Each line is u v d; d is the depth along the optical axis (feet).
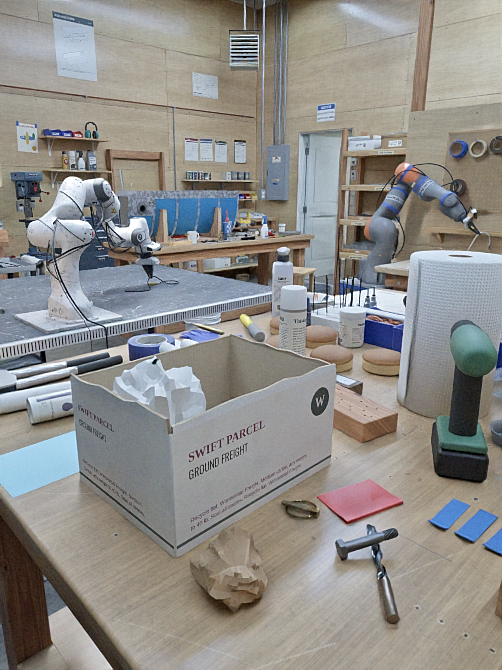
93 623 1.750
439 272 2.991
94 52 18.588
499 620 1.723
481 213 10.984
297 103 22.493
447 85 17.634
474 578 1.907
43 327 6.293
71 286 6.635
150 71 20.237
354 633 1.670
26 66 17.162
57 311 6.630
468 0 16.632
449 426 2.606
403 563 1.981
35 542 2.106
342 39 20.268
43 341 6.026
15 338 5.999
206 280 9.742
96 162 19.018
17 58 16.927
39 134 17.905
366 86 19.889
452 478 2.561
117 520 2.226
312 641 1.639
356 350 4.554
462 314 2.990
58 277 6.004
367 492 2.427
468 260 2.987
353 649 1.612
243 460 2.168
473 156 10.813
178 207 14.412
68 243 6.427
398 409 3.352
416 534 2.147
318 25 20.954
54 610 5.452
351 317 4.529
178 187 22.286
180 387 2.153
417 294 3.135
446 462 2.527
